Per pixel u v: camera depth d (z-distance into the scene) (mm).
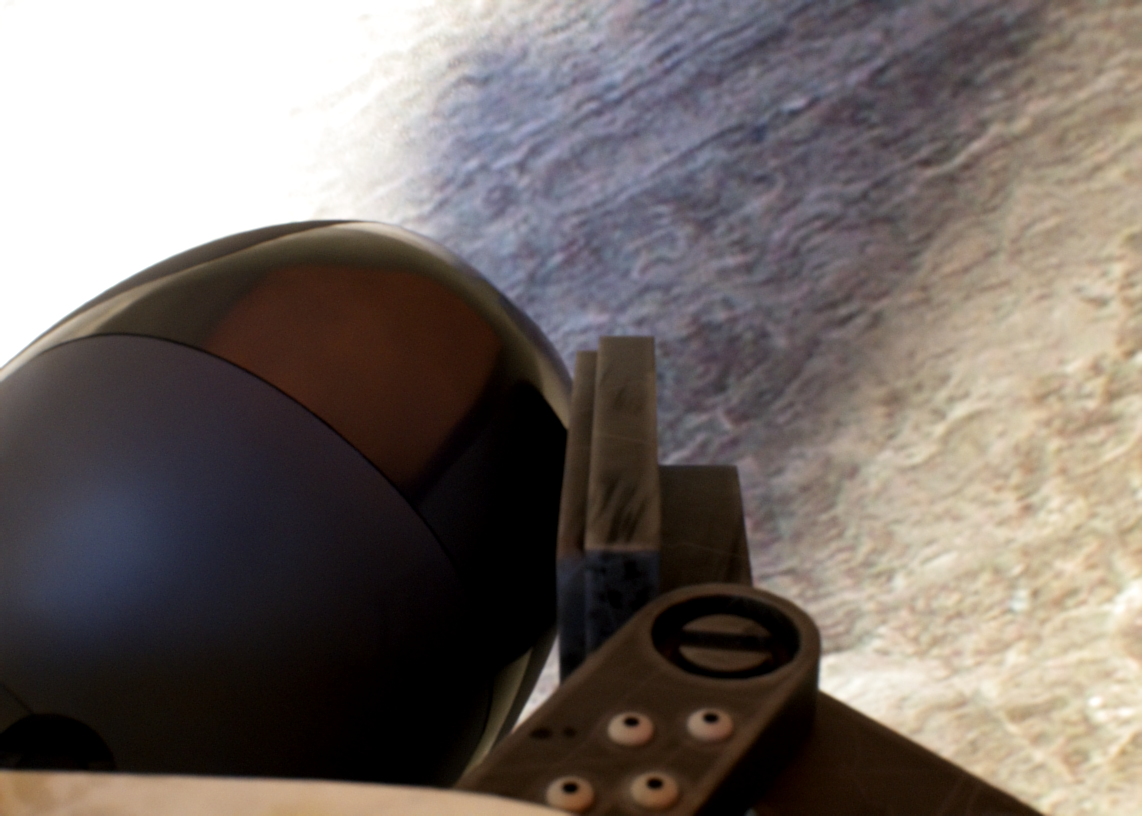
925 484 310
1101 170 288
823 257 297
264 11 288
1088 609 316
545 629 131
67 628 114
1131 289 295
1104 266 294
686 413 308
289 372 118
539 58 288
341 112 293
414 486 118
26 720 116
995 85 285
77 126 297
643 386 117
